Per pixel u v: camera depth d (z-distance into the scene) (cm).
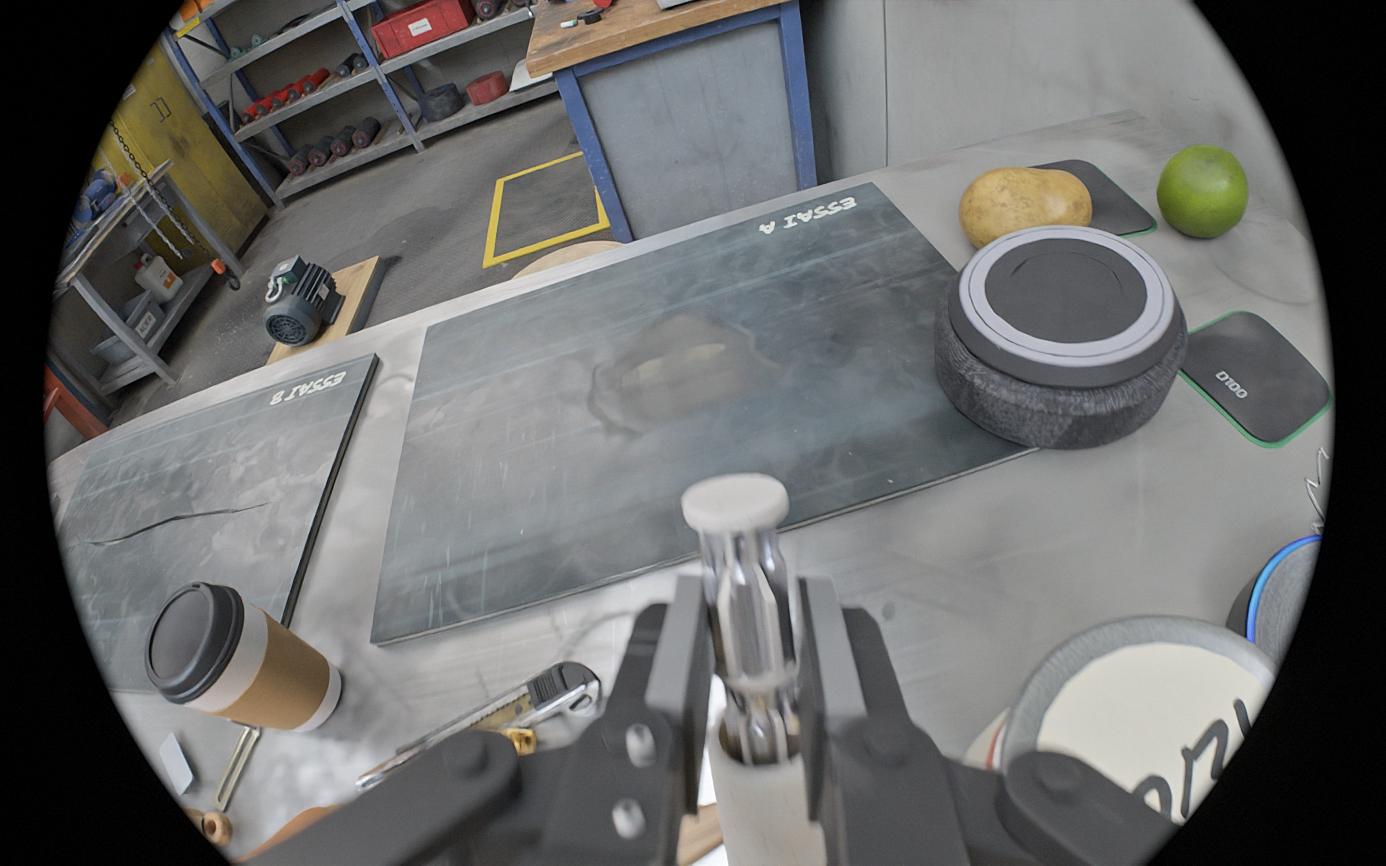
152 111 275.0
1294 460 26.8
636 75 139.9
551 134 333.9
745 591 8.9
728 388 39.7
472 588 34.0
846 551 31.0
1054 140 52.4
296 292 219.7
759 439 36.2
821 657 8.1
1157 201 39.8
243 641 25.4
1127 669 14.3
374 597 36.3
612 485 36.6
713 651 10.9
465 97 394.9
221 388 59.9
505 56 393.4
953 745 23.7
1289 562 21.4
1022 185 38.7
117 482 52.2
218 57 346.1
